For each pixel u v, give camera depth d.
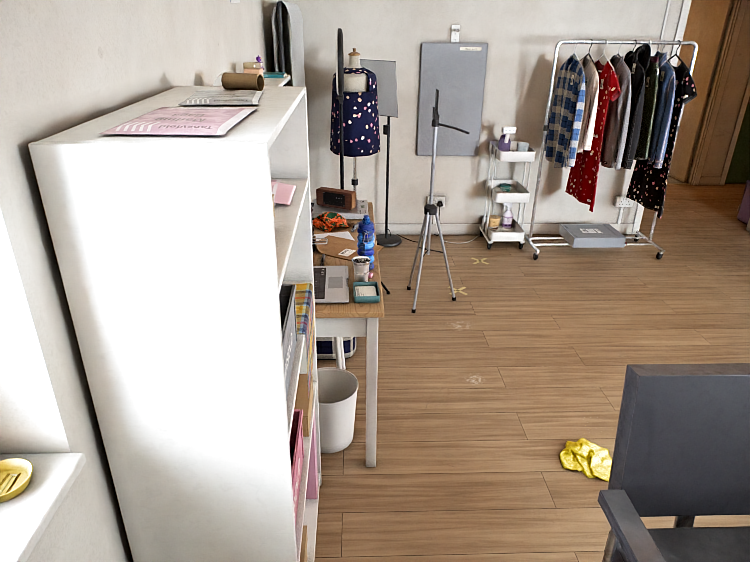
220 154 0.853
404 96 4.294
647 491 1.389
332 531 2.005
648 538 1.190
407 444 2.419
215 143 0.852
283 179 1.653
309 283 1.785
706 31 5.955
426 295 3.725
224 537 1.206
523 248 4.512
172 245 0.914
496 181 4.575
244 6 2.615
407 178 4.572
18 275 0.841
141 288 0.945
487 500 2.142
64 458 0.975
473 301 3.653
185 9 1.687
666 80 3.753
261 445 1.100
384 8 4.027
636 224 4.799
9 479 0.924
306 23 4.052
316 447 2.114
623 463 1.375
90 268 0.926
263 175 0.869
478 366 2.969
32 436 0.972
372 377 2.101
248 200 0.886
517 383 2.834
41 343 0.900
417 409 2.636
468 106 4.314
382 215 4.701
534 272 4.084
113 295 0.949
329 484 2.207
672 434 1.339
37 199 0.890
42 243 0.904
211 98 1.241
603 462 2.315
